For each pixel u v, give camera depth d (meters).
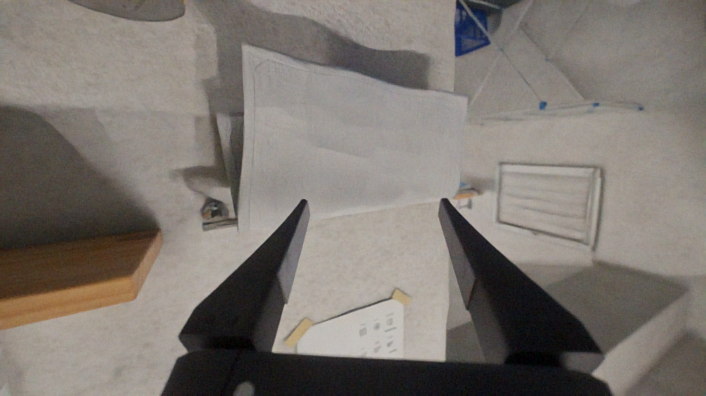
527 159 2.135
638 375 1.203
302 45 0.378
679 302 1.376
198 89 0.326
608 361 1.031
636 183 1.598
